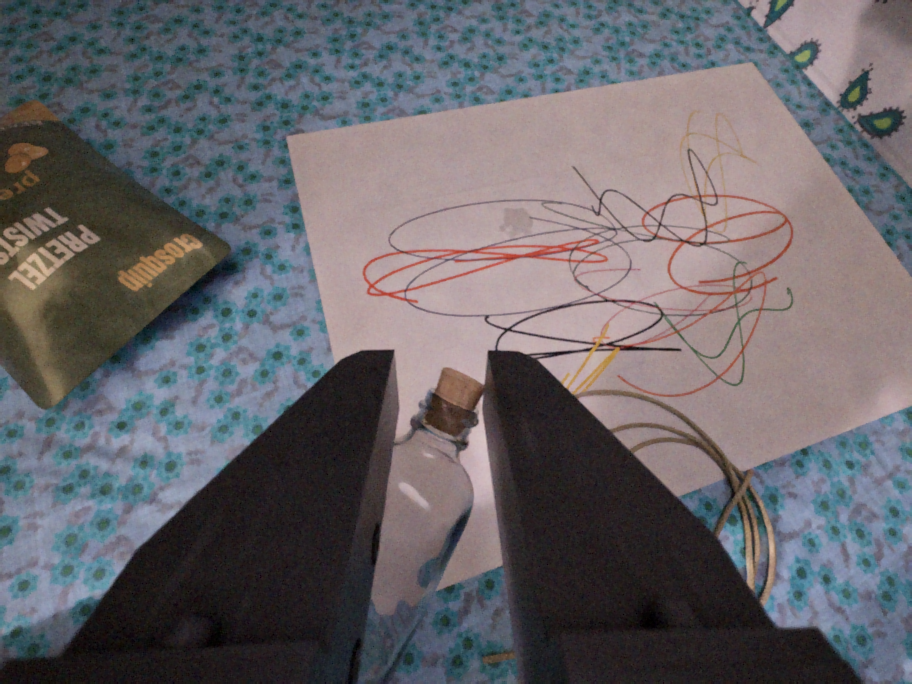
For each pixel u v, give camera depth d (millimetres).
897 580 258
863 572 258
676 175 361
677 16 441
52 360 230
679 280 322
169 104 337
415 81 372
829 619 247
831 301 329
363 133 345
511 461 69
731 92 406
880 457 286
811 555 259
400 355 280
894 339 321
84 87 335
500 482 79
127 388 256
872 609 251
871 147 397
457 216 324
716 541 57
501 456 78
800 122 400
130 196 261
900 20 349
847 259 345
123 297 244
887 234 359
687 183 358
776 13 432
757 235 345
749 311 318
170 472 242
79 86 335
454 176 338
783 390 297
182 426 251
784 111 403
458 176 338
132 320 246
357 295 292
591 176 351
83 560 223
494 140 355
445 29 400
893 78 366
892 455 288
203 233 272
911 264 350
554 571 52
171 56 355
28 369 227
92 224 245
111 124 325
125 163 313
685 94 399
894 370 311
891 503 275
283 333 278
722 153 375
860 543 264
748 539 255
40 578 219
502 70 387
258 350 272
